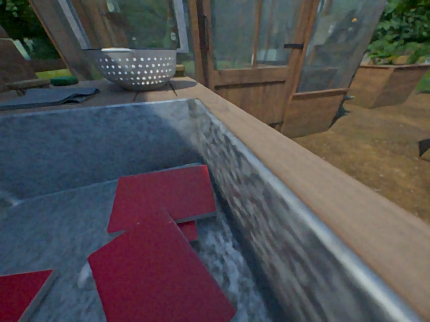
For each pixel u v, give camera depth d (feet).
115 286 0.605
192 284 0.615
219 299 0.589
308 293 0.339
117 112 1.016
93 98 1.196
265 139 0.584
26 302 0.631
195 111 1.154
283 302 0.478
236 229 0.835
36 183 1.106
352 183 0.382
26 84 1.318
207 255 0.816
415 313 0.200
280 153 0.501
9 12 61.325
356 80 10.065
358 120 8.070
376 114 8.805
